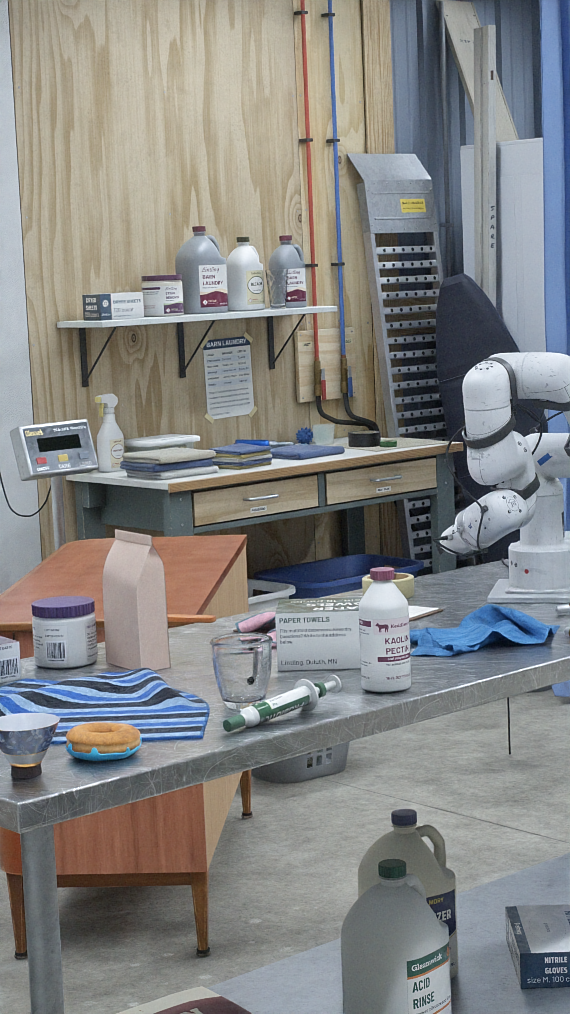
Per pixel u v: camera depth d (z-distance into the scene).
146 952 4.174
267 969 3.351
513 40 7.646
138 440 6.193
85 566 4.699
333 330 6.897
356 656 2.841
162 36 6.302
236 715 2.498
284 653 2.846
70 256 6.114
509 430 3.160
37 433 5.448
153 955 4.154
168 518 5.803
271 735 2.466
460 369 6.979
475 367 3.166
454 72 7.431
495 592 3.370
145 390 6.359
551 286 6.125
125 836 4.057
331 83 6.786
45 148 6.020
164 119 6.333
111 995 3.935
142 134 6.275
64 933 4.316
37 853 2.287
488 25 6.884
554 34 6.006
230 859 4.801
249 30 6.555
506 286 7.043
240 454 6.024
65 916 4.429
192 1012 2.979
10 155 5.933
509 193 6.977
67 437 5.511
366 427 7.076
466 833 4.932
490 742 5.840
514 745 5.792
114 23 6.166
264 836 4.981
